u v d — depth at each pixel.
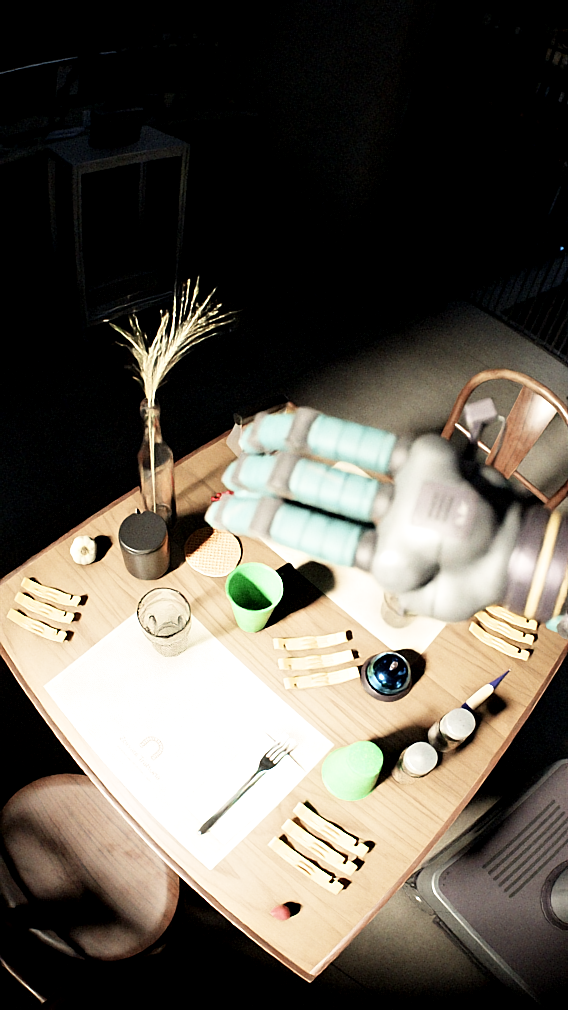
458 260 2.885
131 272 2.357
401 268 3.423
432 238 2.927
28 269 2.249
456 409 1.456
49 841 0.763
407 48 2.152
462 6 1.893
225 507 0.429
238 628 0.849
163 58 2.320
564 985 0.864
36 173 1.899
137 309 2.389
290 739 0.735
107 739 0.682
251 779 0.683
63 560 0.843
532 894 1.030
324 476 0.392
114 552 0.879
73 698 0.704
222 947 1.026
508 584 0.374
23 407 2.000
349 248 3.138
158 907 0.744
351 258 3.226
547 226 2.429
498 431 2.527
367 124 2.475
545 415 1.301
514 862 1.082
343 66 2.317
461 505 0.351
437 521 0.351
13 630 0.739
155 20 2.048
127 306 2.351
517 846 1.110
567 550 0.356
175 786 0.667
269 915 0.577
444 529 0.349
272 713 0.773
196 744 0.715
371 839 0.679
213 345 2.493
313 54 2.364
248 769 0.707
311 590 0.924
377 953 1.093
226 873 0.604
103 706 0.711
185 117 2.347
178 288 2.475
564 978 0.878
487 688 0.862
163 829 0.622
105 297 2.297
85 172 1.670
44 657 0.730
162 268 2.890
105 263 2.382
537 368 2.992
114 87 1.607
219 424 2.170
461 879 1.040
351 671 0.835
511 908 1.002
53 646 0.745
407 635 0.908
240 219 3.229
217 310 2.691
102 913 0.705
